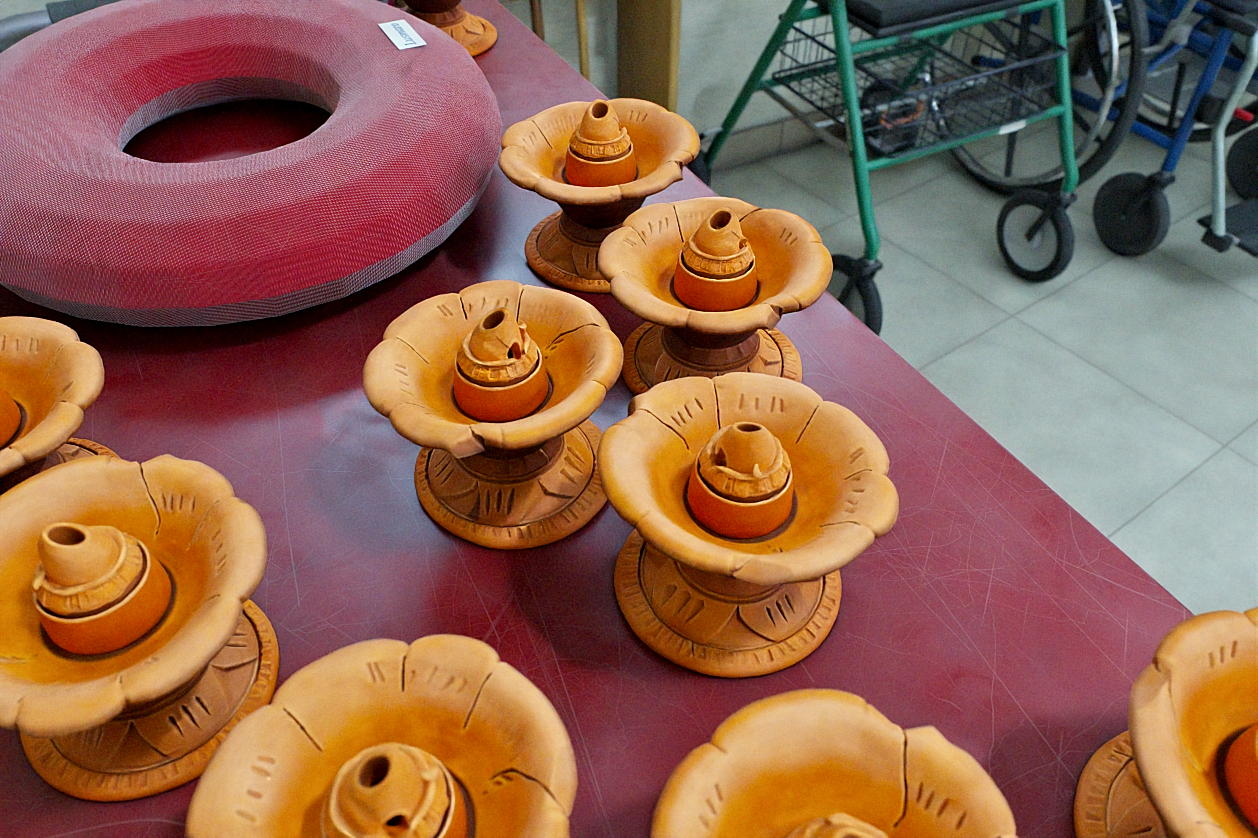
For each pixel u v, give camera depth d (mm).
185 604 332
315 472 448
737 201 485
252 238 482
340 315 533
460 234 591
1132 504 1571
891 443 464
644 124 553
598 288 545
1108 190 2047
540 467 422
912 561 413
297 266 488
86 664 316
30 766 345
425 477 438
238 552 327
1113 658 380
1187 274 2033
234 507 341
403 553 415
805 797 280
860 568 411
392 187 517
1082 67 2706
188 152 661
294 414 476
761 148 2351
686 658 373
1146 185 1963
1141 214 2006
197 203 488
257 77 668
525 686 291
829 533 341
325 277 496
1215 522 1545
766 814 277
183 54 652
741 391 389
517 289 434
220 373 498
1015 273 2032
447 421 381
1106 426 1702
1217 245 1868
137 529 350
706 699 366
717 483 346
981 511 434
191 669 297
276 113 703
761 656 372
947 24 1634
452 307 428
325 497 437
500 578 406
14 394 409
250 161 519
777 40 1703
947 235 2133
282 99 703
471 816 282
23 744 347
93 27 640
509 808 275
